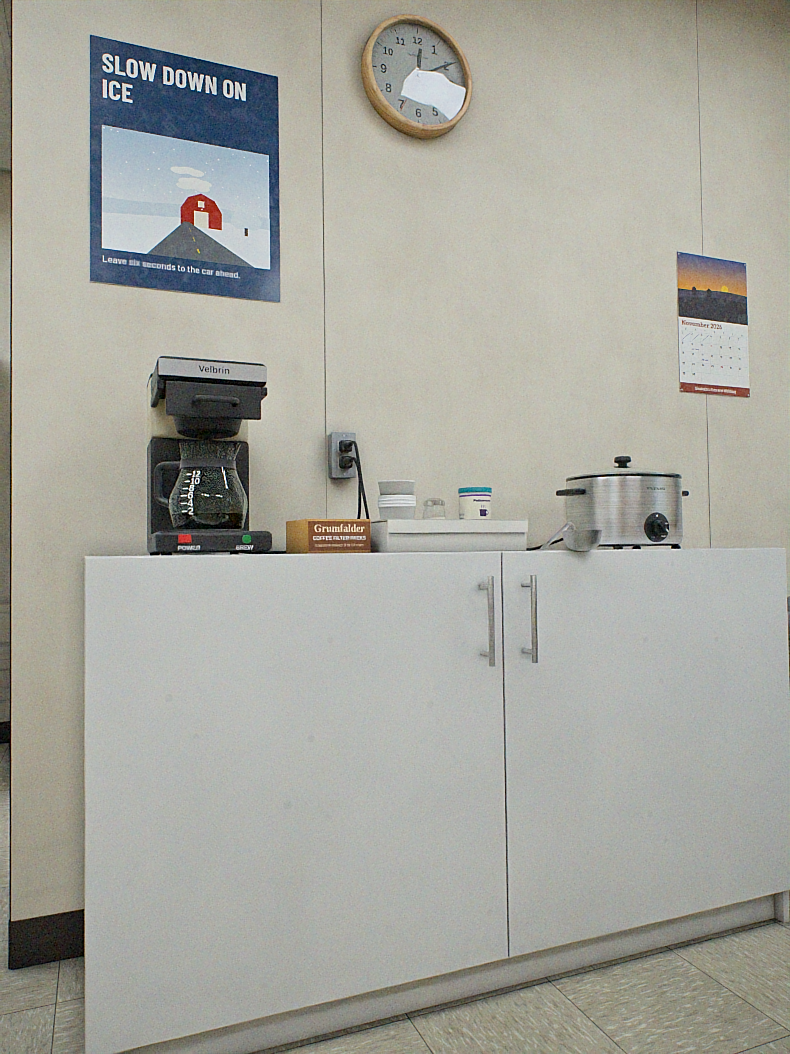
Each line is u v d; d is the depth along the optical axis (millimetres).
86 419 1649
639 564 1572
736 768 1651
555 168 2125
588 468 2133
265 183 1812
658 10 2282
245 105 1800
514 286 2063
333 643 1322
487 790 1424
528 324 2076
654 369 2232
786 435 2420
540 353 2087
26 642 1591
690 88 2319
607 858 1519
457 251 2001
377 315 1911
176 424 1422
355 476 1833
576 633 1509
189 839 1222
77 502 1637
